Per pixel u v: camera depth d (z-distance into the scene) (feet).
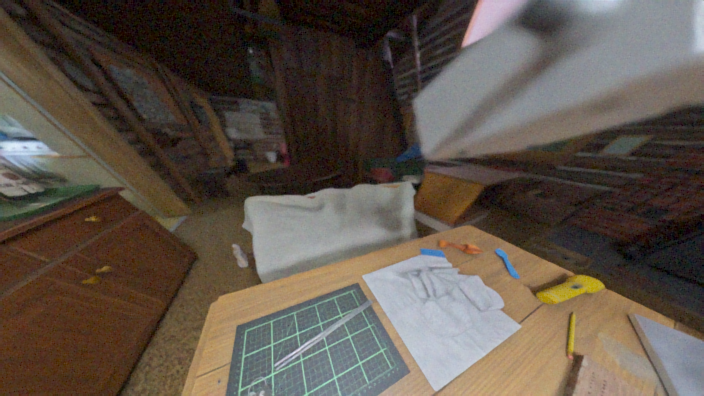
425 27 10.237
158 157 5.545
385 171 7.714
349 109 6.240
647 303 3.505
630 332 1.140
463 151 0.299
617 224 5.752
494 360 0.965
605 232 6.018
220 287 3.452
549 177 7.205
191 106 8.899
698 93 0.176
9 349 1.345
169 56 6.678
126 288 2.309
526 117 0.181
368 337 1.037
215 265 4.001
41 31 3.368
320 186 8.202
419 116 0.314
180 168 6.745
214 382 0.836
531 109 0.176
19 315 1.444
